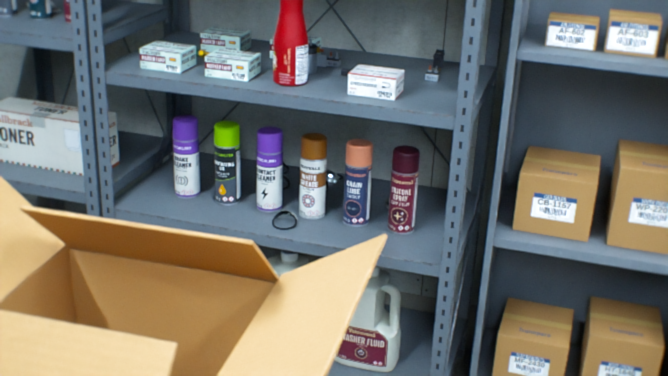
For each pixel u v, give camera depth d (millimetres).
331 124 2440
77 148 2260
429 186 2424
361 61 2202
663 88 2114
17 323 568
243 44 2222
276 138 2119
